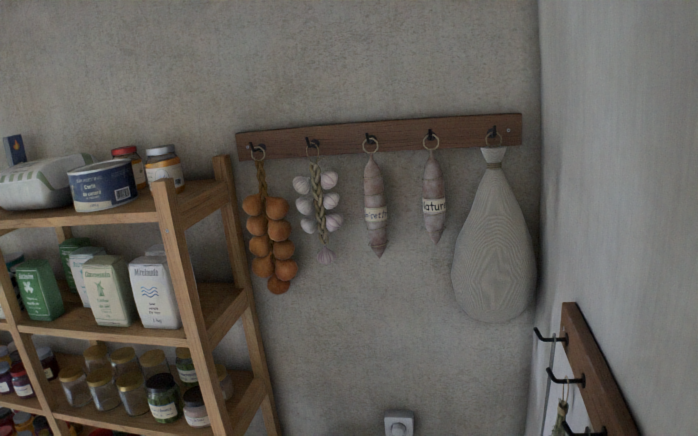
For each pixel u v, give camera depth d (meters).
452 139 1.012
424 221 1.110
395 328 1.218
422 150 1.057
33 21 1.124
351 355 1.271
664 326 0.409
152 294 0.996
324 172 1.116
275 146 1.091
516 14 0.923
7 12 1.129
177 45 1.078
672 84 0.373
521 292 1.018
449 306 1.170
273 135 1.083
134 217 0.905
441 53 0.980
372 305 1.208
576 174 0.723
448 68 0.987
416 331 1.210
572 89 0.712
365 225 1.141
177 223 0.905
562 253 0.838
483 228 0.994
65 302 1.212
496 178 0.966
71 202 1.071
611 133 0.547
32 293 1.074
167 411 1.121
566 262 0.809
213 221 1.215
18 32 1.143
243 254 1.206
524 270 1.002
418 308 1.187
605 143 0.573
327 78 1.042
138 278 0.993
